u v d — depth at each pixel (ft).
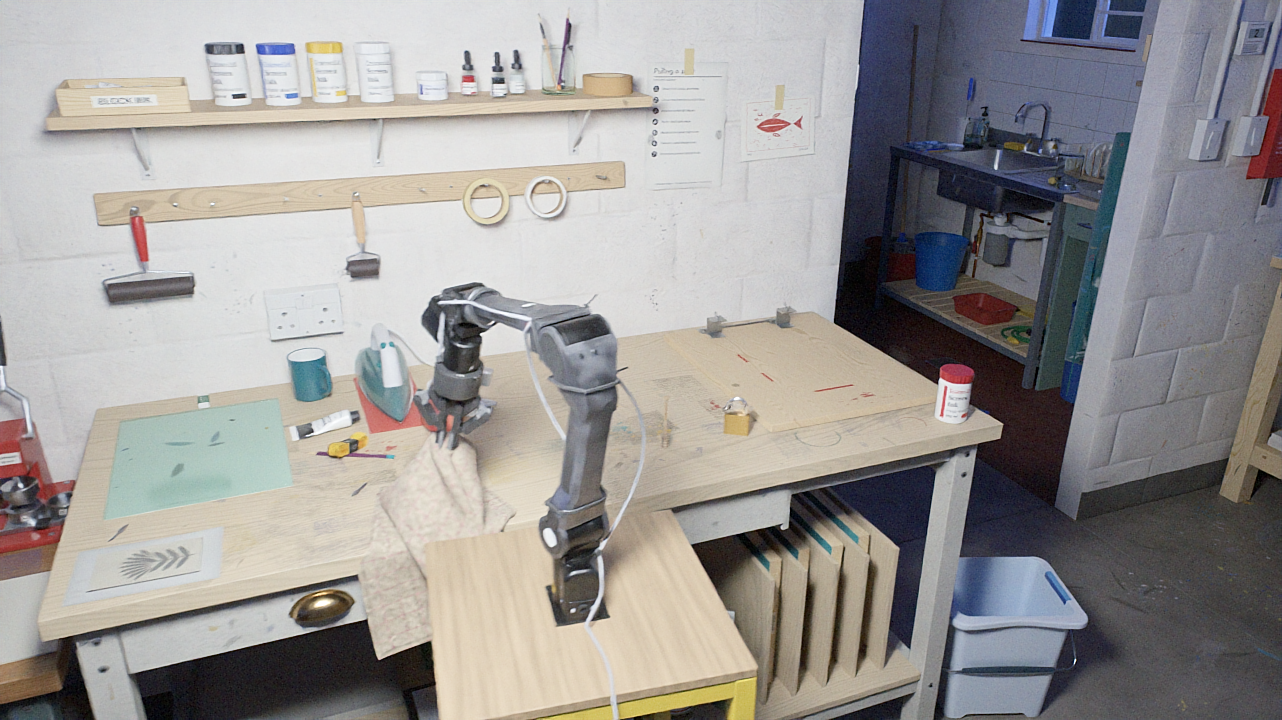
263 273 6.692
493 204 7.148
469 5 6.573
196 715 6.766
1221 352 10.675
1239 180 9.757
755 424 6.477
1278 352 10.501
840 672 7.374
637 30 7.097
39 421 6.483
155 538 5.113
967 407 6.519
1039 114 15.763
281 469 5.812
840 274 17.625
